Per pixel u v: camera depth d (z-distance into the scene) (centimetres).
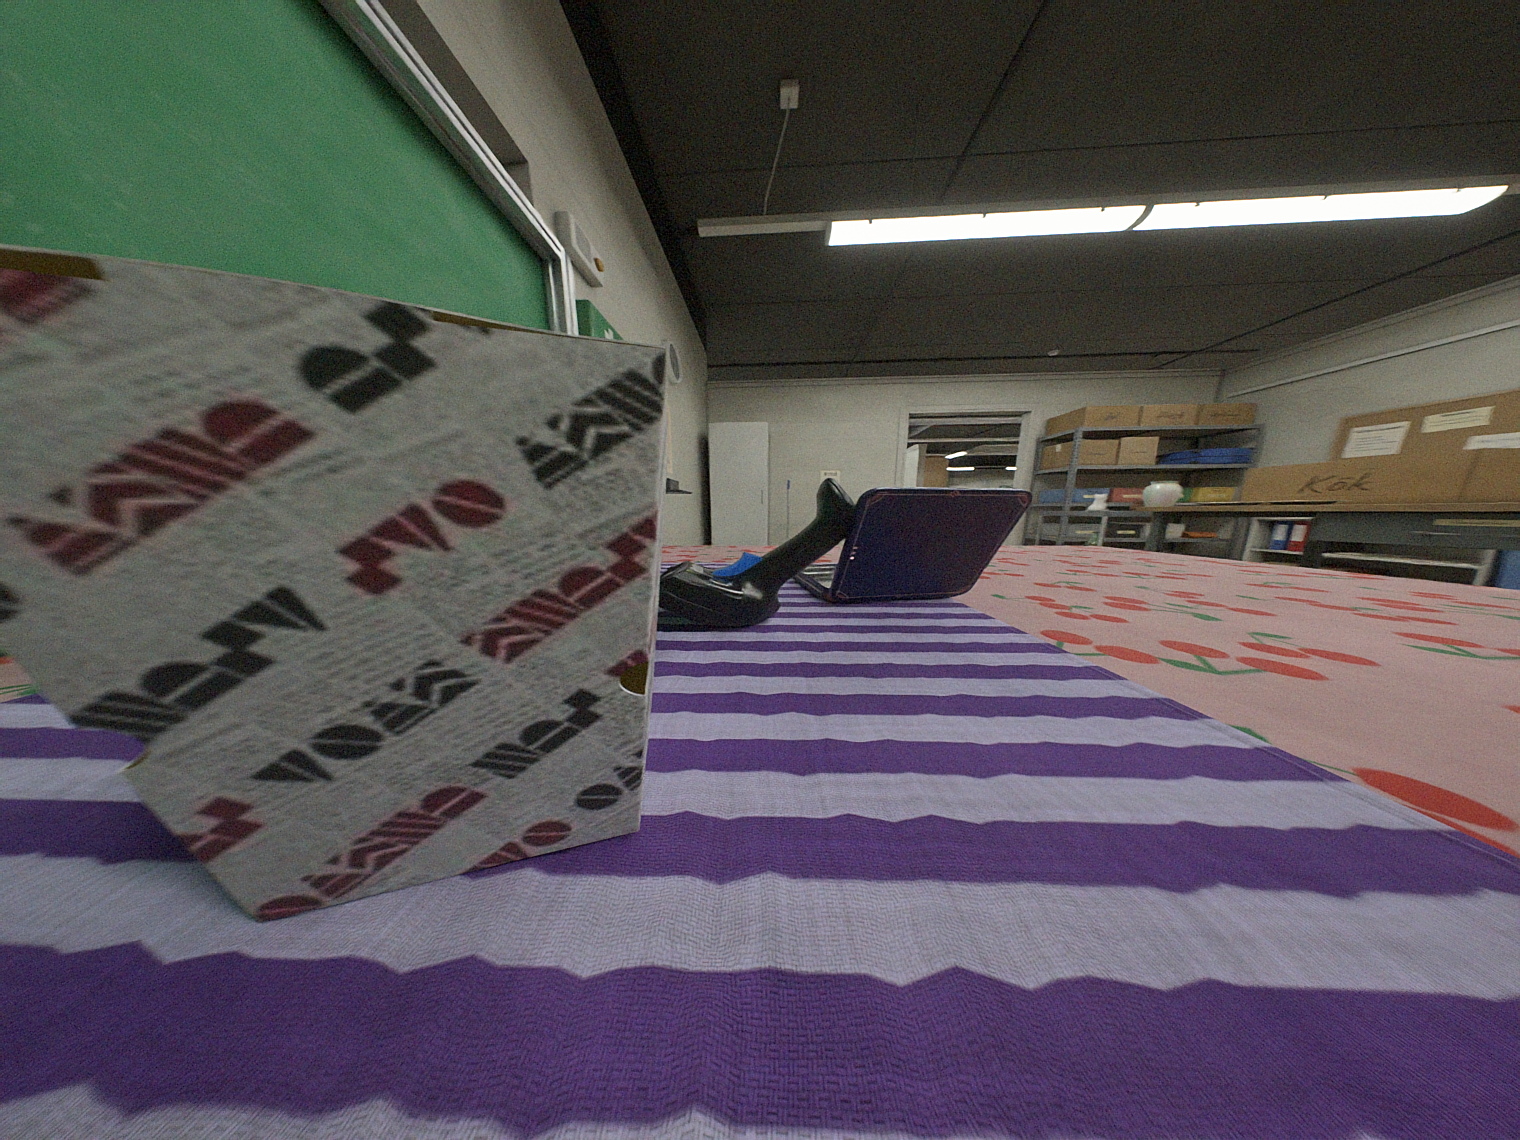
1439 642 20.7
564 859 7.8
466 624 5.9
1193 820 8.7
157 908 6.8
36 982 5.8
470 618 5.9
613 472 5.9
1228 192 151.7
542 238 60.7
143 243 23.7
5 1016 5.4
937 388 320.9
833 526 24.0
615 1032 5.2
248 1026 5.3
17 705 14.1
